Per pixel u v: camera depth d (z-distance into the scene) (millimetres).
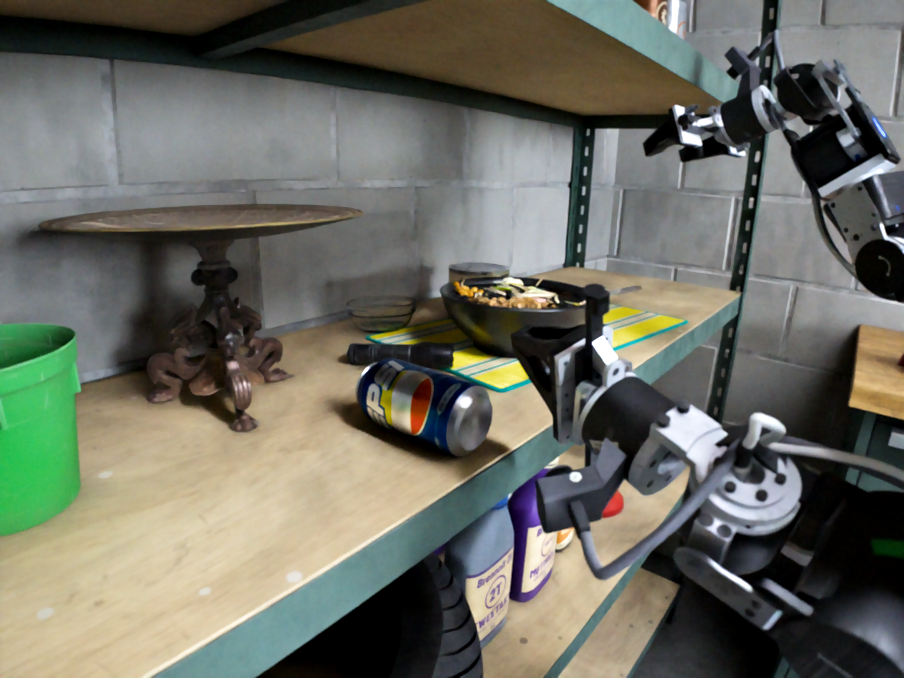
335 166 804
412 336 773
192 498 382
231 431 486
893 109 1080
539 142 1210
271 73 673
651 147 677
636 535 975
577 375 348
